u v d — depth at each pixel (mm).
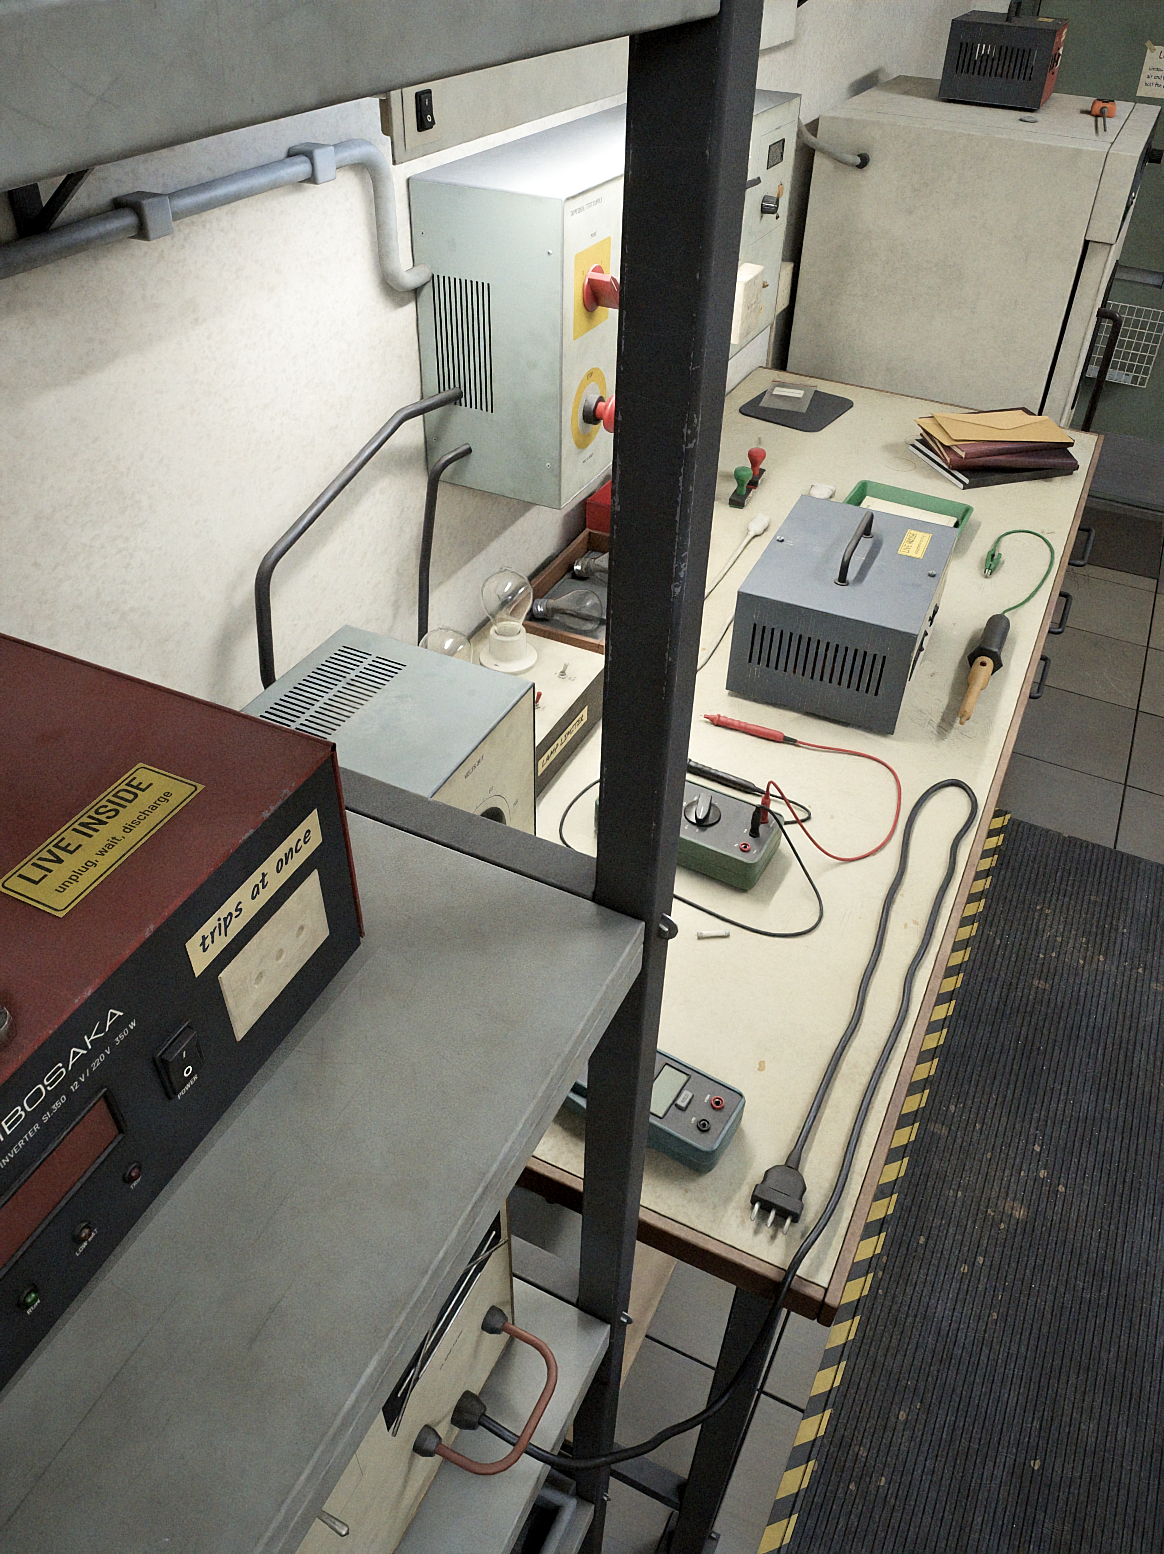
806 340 2298
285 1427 339
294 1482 327
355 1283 375
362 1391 351
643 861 486
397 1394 570
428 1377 618
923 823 1216
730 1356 994
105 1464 328
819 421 2053
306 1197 398
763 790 1240
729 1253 838
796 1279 823
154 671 967
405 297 1133
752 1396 1027
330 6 159
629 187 322
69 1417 338
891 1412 1556
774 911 1111
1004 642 1470
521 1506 685
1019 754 2733
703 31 289
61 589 846
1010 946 2244
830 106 2237
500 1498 688
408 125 701
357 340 1083
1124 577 3423
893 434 2028
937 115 2068
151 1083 366
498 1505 685
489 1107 429
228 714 426
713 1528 1444
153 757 405
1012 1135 1908
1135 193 2236
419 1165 410
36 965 330
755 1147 908
